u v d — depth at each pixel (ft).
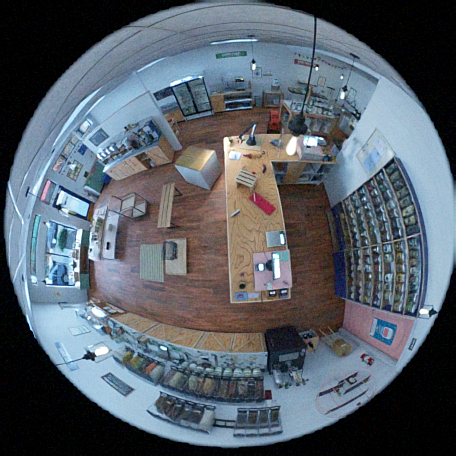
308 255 8.125
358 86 4.447
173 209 10.509
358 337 3.745
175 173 11.622
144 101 6.086
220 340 6.276
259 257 5.059
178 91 10.484
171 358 4.900
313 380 2.393
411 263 1.536
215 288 8.394
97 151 8.934
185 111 13.429
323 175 8.210
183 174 9.689
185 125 14.097
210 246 9.247
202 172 8.387
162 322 7.992
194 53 5.688
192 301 8.301
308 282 7.614
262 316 7.431
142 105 6.380
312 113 8.217
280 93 10.644
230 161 7.119
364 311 4.263
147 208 11.004
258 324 7.289
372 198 4.012
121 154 10.005
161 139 9.817
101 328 4.886
